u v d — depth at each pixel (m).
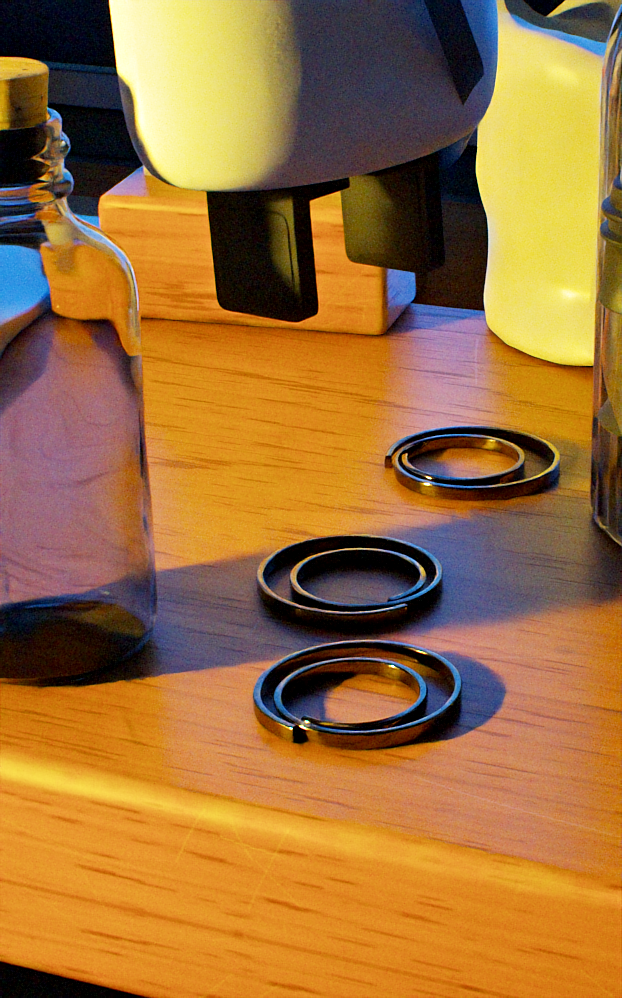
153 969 0.403
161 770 0.397
